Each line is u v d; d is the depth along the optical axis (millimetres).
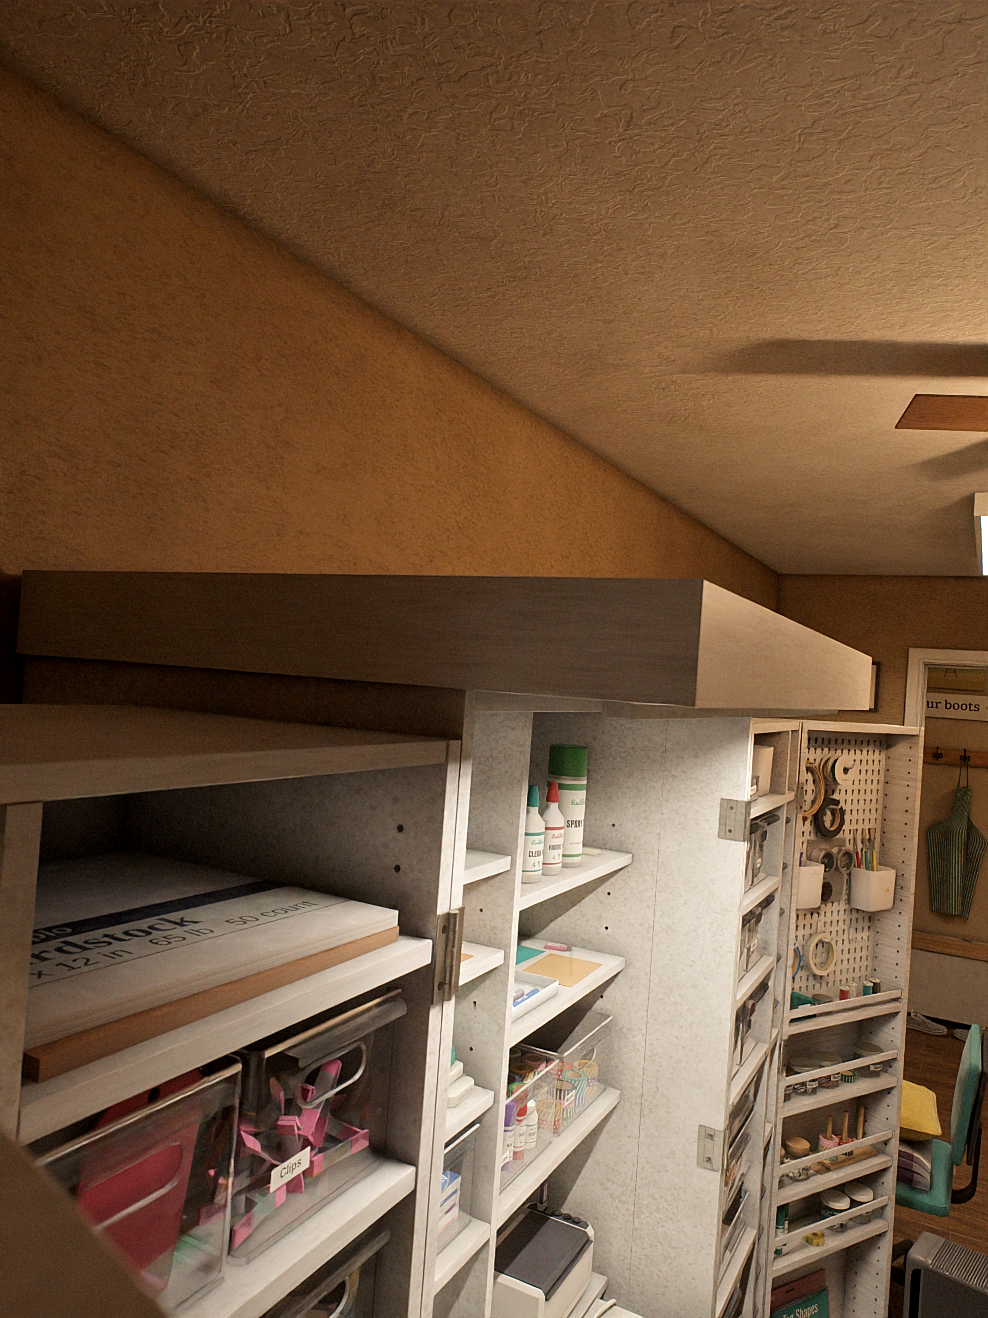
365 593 774
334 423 1462
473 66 909
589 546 2400
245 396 1288
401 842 735
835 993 2297
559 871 1475
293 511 1388
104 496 1094
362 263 1371
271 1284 568
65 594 950
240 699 848
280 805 794
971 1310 2185
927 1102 2801
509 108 972
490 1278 1260
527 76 918
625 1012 1701
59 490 1042
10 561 994
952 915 5637
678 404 1941
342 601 784
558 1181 1744
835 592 4389
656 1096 1666
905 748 2336
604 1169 1704
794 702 963
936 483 2464
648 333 1563
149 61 936
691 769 1667
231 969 558
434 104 974
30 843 408
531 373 1811
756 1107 1954
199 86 972
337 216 1233
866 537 3344
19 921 406
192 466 1211
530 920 1799
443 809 718
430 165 1092
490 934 1277
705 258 1278
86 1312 73
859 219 1145
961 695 5661
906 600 4243
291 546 1389
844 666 1276
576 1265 1586
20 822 404
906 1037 5142
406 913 729
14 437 991
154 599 889
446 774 719
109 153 1075
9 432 986
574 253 1291
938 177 1042
